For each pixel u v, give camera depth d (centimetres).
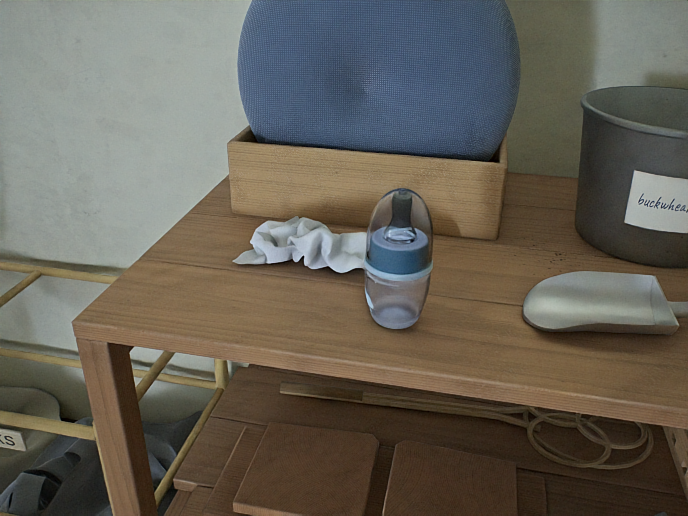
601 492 89.7
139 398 95.3
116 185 120.5
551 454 94.1
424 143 77.3
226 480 88.4
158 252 75.2
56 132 118.0
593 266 73.6
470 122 75.4
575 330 59.9
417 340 60.1
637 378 55.5
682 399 53.2
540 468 93.5
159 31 104.8
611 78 93.4
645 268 73.3
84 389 148.4
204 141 112.3
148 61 107.6
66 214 126.2
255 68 78.4
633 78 92.8
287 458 88.8
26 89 115.2
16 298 139.7
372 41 72.9
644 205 70.1
